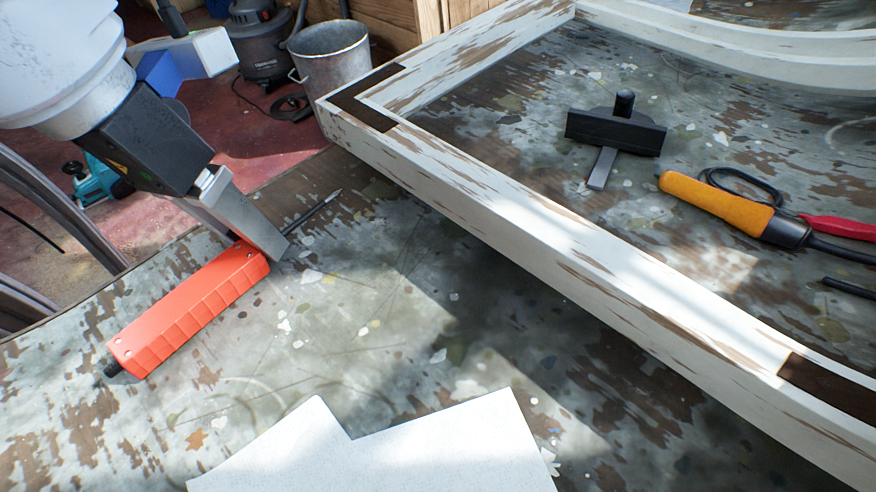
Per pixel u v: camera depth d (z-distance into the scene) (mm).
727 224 375
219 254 411
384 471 277
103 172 1828
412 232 405
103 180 1846
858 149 415
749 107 473
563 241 294
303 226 423
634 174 423
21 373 351
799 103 468
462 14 1869
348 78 1743
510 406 296
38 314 671
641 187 412
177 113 296
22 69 213
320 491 272
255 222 351
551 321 335
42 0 214
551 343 324
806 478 255
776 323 314
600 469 268
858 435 207
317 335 347
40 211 1915
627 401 292
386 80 442
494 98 524
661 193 405
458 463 277
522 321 337
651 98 497
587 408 292
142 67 288
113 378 339
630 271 274
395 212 423
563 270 298
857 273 334
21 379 348
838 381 220
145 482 288
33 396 337
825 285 329
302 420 303
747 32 443
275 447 293
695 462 263
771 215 342
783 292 329
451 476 272
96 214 1866
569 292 308
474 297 355
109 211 1869
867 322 309
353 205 434
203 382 331
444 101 530
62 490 292
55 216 971
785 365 226
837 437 214
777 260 347
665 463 265
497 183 335
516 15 509
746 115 465
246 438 301
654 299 261
